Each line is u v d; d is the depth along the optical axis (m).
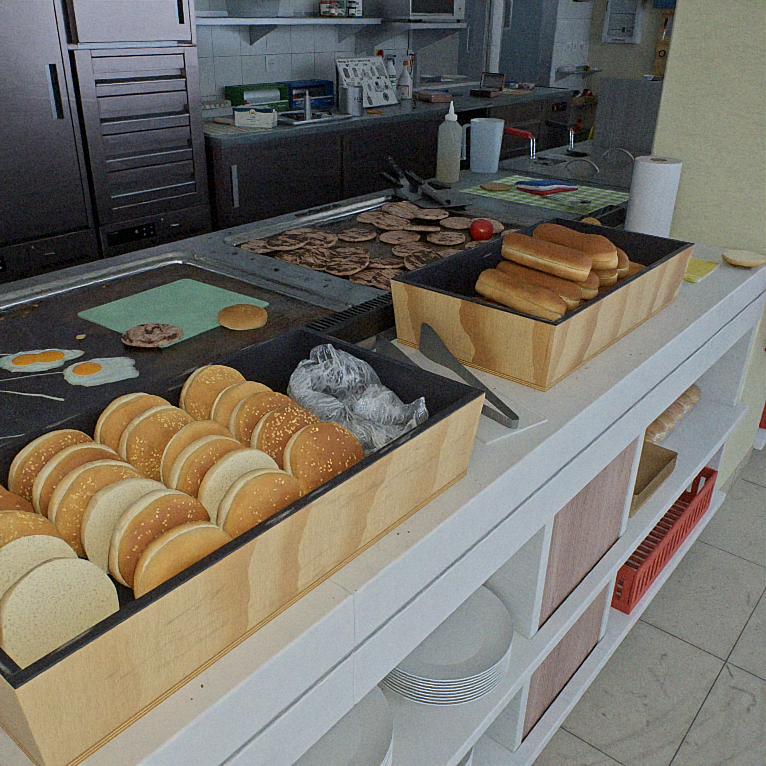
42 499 0.809
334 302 1.658
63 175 3.056
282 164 3.869
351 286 1.724
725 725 1.751
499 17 6.171
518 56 7.198
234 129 3.720
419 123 4.589
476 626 1.343
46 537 0.727
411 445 0.910
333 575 0.881
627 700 1.809
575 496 1.373
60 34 2.882
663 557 2.013
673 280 1.666
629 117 3.404
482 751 1.542
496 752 1.541
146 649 0.668
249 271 1.815
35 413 1.220
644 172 2.049
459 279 1.589
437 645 1.301
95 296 1.705
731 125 2.029
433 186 2.654
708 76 2.025
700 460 1.974
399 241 2.113
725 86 2.007
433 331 1.380
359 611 0.874
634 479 1.632
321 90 4.714
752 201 2.060
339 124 4.053
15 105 2.832
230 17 4.061
